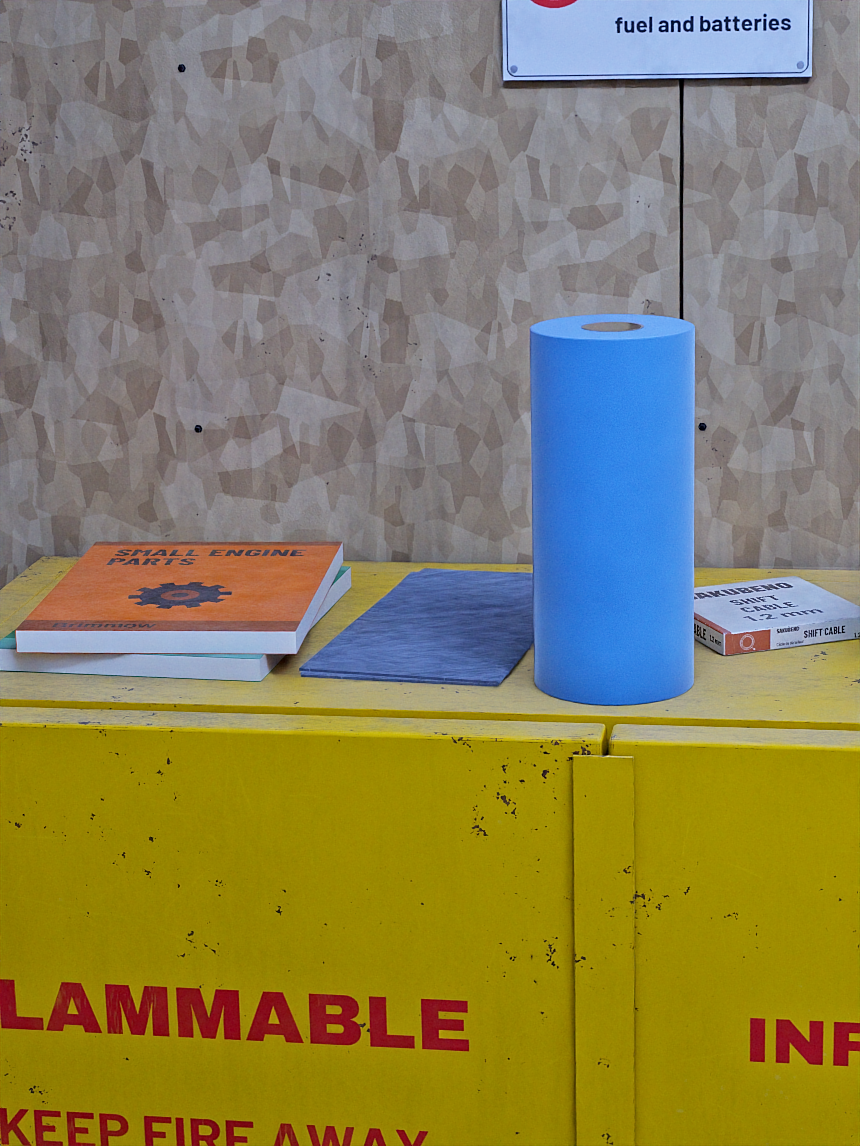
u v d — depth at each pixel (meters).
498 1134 1.825
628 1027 1.783
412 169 2.134
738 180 2.093
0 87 2.174
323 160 2.144
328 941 1.809
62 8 2.148
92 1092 1.869
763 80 2.070
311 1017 1.825
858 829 1.725
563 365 1.751
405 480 2.202
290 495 2.222
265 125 2.145
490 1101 1.819
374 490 2.208
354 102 2.128
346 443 2.202
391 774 1.770
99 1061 1.862
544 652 1.821
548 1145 1.820
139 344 2.210
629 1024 1.783
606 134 2.101
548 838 1.763
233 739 1.783
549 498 1.786
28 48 2.162
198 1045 1.846
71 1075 1.869
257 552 2.108
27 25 2.157
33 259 2.207
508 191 2.126
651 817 1.747
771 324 2.118
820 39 2.055
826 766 1.718
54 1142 1.884
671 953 1.769
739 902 1.752
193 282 2.189
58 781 1.812
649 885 1.760
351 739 1.768
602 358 1.738
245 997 1.830
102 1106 1.871
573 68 2.083
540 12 2.076
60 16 2.150
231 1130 1.858
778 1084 1.780
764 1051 1.776
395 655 1.918
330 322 2.178
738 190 2.095
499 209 2.131
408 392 2.182
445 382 2.175
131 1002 1.846
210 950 1.826
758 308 2.116
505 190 2.126
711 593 2.017
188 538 2.247
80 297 2.208
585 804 1.748
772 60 2.056
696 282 2.119
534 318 2.149
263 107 2.142
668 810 1.744
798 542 2.159
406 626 1.996
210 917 1.819
